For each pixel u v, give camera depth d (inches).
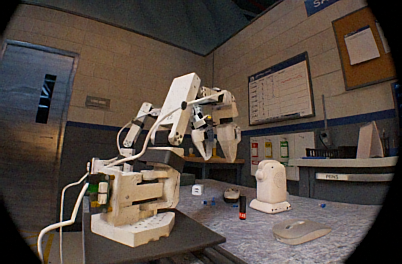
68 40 81.09
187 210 16.27
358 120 45.46
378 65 40.90
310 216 14.38
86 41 85.50
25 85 69.80
